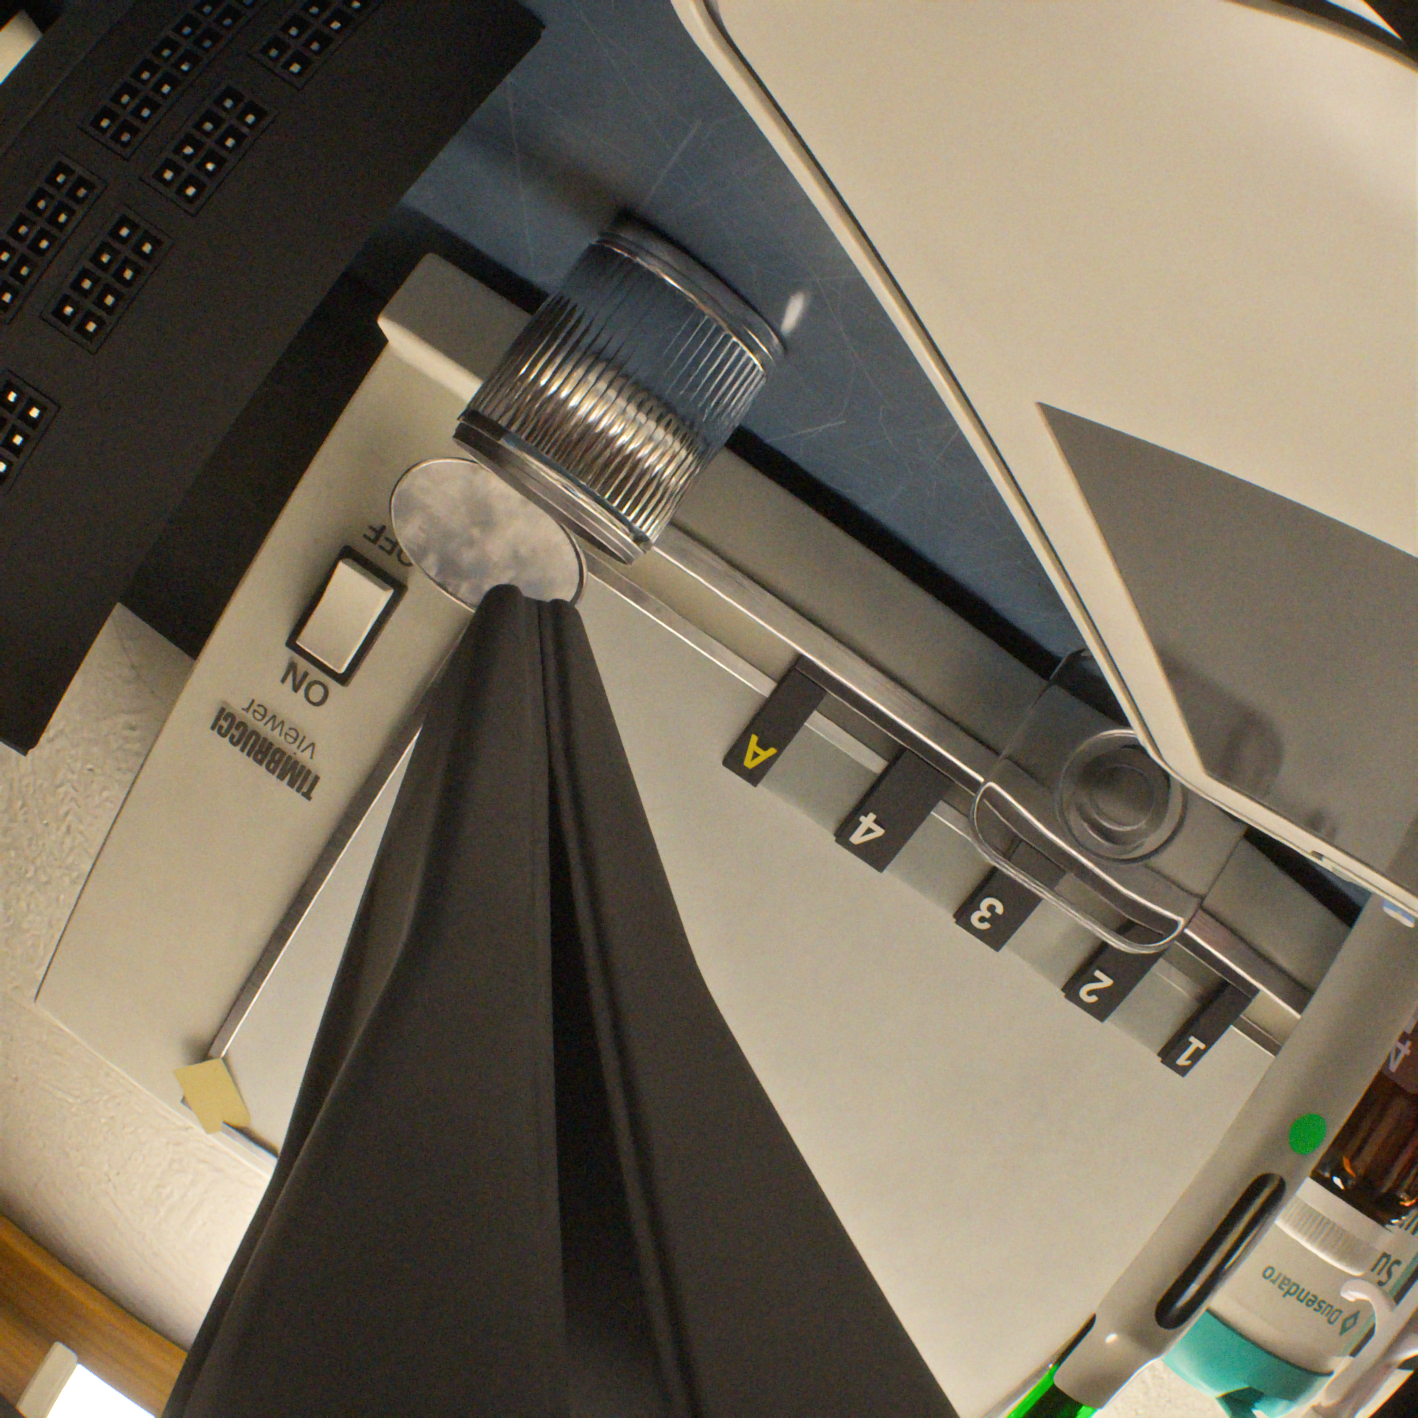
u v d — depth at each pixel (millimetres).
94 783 429
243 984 334
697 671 314
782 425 264
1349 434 72
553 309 198
